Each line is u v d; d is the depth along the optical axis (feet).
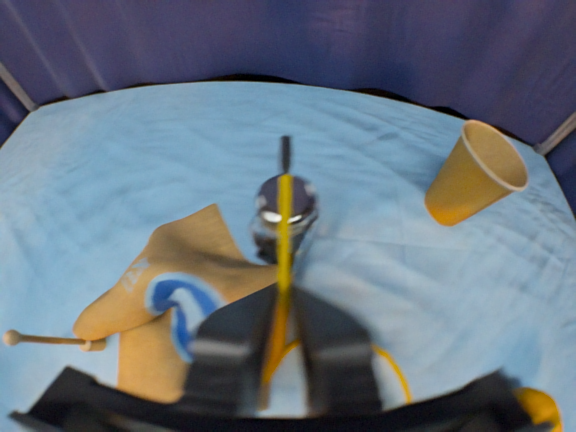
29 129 1.175
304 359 0.299
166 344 0.531
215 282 0.478
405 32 0.887
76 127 1.109
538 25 0.538
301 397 0.534
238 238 0.769
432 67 0.984
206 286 0.464
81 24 0.805
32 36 0.794
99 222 0.784
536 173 0.995
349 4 0.776
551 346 0.515
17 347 0.490
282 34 1.021
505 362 0.523
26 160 0.992
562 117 0.848
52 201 0.832
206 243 0.724
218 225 0.777
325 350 0.199
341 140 1.001
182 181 0.881
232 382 0.178
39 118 1.238
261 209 0.446
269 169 0.911
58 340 0.389
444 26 0.764
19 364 0.461
